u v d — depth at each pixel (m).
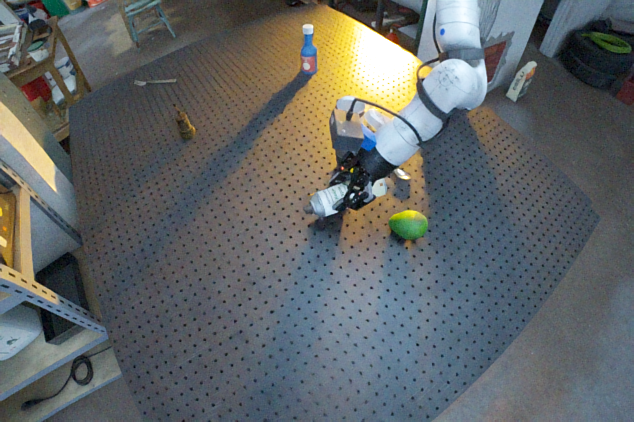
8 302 0.535
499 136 0.907
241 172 0.844
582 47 2.317
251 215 0.770
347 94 1.015
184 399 0.536
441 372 0.562
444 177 0.822
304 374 0.570
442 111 0.448
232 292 0.664
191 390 0.548
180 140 0.920
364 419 0.519
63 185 0.933
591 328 1.274
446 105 0.439
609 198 1.724
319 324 0.625
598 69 2.297
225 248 0.722
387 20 2.297
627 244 1.524
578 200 0.771
